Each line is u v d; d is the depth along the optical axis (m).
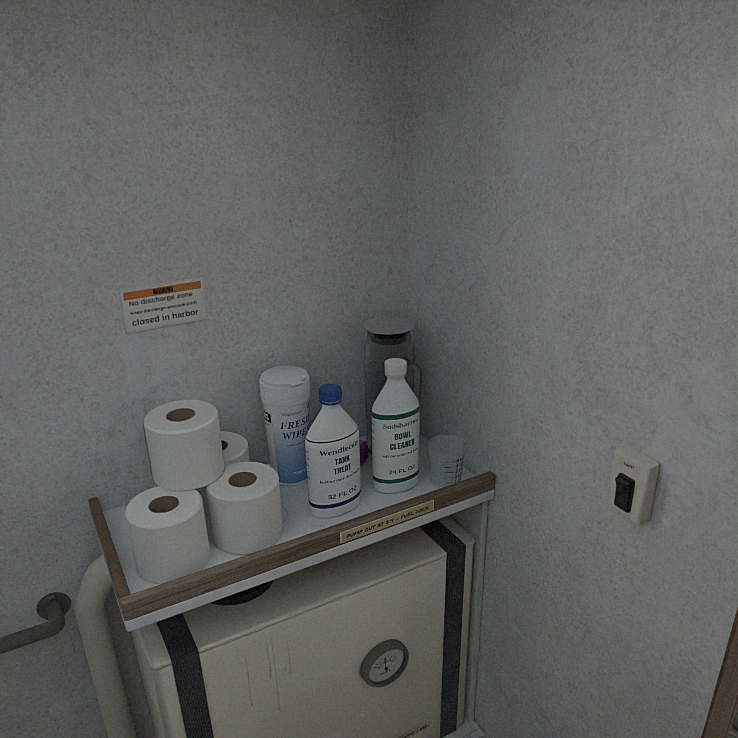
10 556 1.065
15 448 1.013
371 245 1.200
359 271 1.206
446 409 1.239
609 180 0.806
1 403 0.982
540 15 0.843
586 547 0.980
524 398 1.035
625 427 0.867
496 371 1.083
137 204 0.983
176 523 0.916
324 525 1.068
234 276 1.094
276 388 1.092
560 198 0.882
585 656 1.032
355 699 1.182
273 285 1.133
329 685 1.136
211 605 1.059
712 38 0.655
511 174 0.955
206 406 1.017
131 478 1.124
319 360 1.228
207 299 1.085
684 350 0.764
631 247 0.799
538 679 1.158
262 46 0.993
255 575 0.959
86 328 1.006
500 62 0.925
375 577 1.113
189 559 0.947
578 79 0.813
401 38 1.095
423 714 1.297
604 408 0.892
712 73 0.664
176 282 1.047
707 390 0.748
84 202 0.946
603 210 0.824
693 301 0.740
